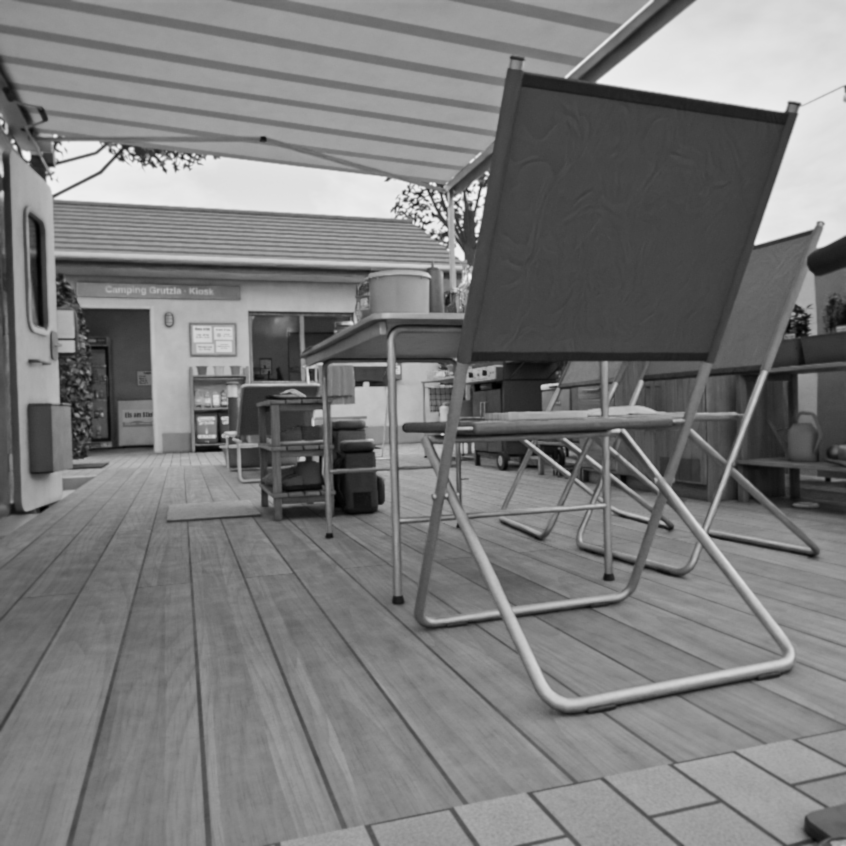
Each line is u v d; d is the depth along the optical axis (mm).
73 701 1253
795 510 3257
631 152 1246
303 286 11394
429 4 2972
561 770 967
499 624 1638
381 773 972
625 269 1352
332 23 3126
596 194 1261
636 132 1232
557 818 853
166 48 3361
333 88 3717
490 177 1187
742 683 1251
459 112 3982
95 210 12454
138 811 894
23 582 2209
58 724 1159
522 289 1300
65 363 7634
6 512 3812
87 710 1212
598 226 1291
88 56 3449
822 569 2090
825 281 3821
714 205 1351
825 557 2251
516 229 1242
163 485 5392
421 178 5063
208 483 5456
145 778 976
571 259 1304
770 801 877
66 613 1835
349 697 1237
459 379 1340
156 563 2447
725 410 3659
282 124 4197
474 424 1409
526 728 1098
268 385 5312
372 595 1932
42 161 4463
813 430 3334
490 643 1505
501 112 1145
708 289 1436
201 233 11731
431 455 1545
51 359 4410
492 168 1181
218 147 4558
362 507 3512
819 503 3462
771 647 1432
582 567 2204
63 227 11124
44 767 1015
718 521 3007
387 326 1917
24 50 3410
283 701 1228
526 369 5953
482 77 3578
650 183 1286
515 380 5925
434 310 2100
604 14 3014
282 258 10907
